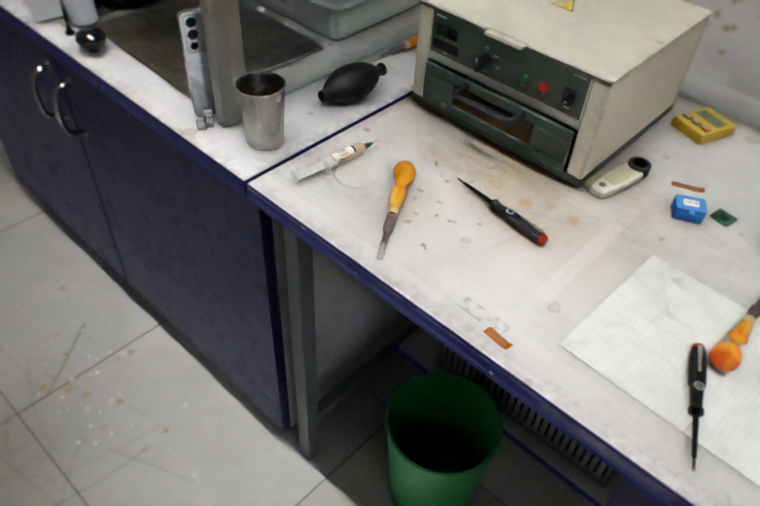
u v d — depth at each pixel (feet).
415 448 4.803
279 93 2.959
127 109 3.492
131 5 4.113
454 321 2.455
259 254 3.412
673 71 3.181
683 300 2.581
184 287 4.526
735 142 3.397
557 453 4.272
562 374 2.308
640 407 2.228
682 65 3.242
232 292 3.946
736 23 3.327
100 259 6.018
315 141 3.223
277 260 3.482
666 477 2.050
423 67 3.310
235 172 3.020
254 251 3.437
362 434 4.887
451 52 3.131
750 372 2.348
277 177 3.009
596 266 2.700
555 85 2.826
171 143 3.487
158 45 3.786
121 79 3.538
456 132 3.337
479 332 2.424
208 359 4.979
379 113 3.426
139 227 4.556
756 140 3.420
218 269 3.918
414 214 2.874
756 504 2.002
